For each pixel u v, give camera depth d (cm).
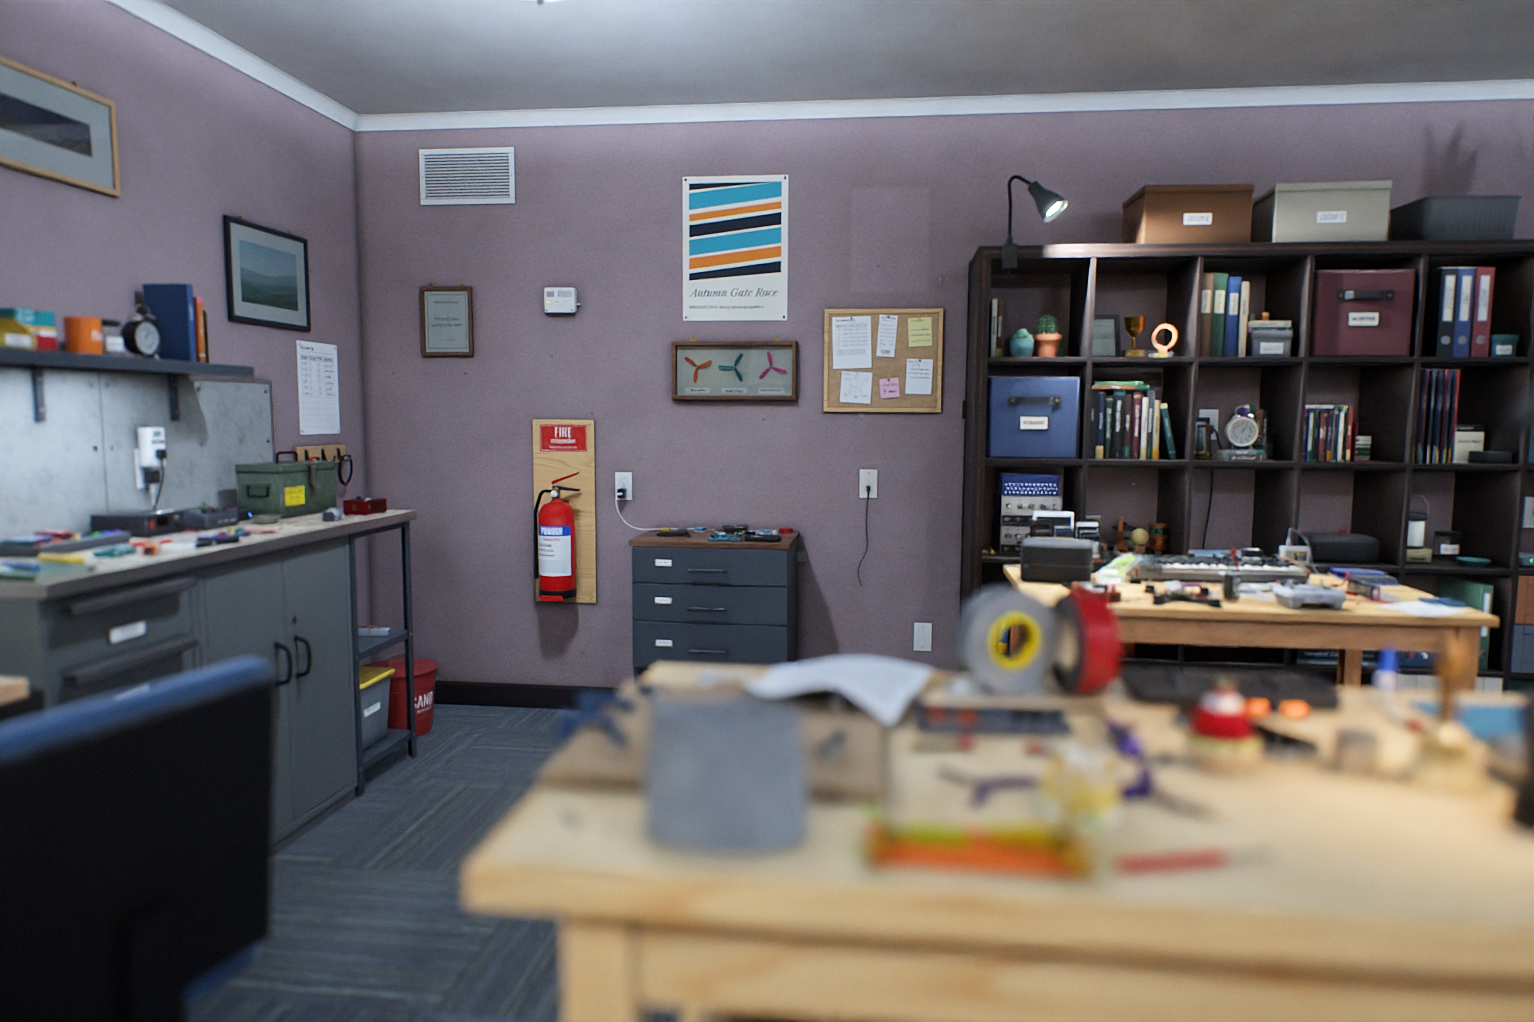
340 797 311.4
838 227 387.8
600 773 101.5
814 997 88.3
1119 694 138.3
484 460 414.2
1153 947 78.4
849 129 383.6
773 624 364.6
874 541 398.5
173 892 127.7
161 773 123.8
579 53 330.9
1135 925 78.4
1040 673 139.3
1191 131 369.3
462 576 420.5
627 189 395.9
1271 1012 83.6
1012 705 127.5
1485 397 348.7
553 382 407.4
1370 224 329.9
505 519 415.7
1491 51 323.6
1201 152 369.6
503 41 320.7
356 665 319.4
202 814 130.5
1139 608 269.8
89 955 117.5
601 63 340.2
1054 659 139.7
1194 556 326.2
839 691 132.2
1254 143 367.2
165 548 250.0
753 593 364.3
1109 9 292.3
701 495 404.9
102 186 275.9
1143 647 369.1
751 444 400.4
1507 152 357.6
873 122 382.3
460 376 411.8
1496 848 89.4
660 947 89.5
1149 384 380.1
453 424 414.2
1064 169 375.9
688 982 89.5
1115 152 373.1
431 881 264.8
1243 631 270.7
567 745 110.0
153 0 289.1
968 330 378.7
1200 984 84.1
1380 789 103.4
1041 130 375.4
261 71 343.2
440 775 342.3
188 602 242.0
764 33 312.5
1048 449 346.1
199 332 292.5
